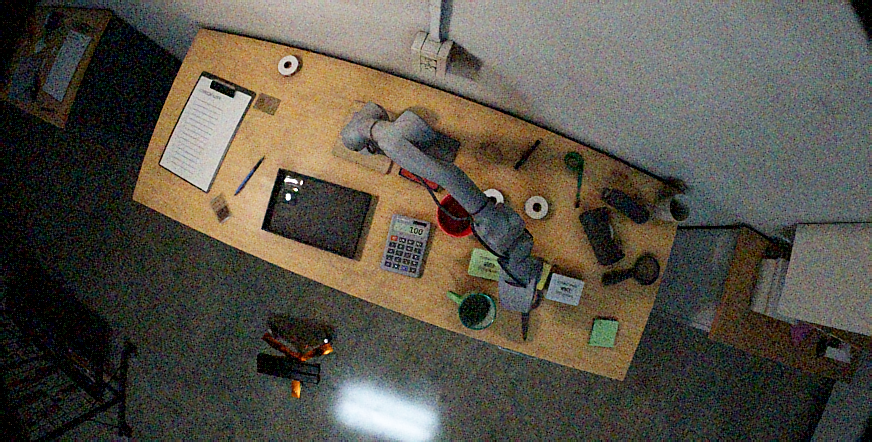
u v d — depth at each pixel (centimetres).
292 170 108.0
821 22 27.5
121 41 118.4
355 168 108.6
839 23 25.2
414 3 68.5
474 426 195.5
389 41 89.7
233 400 191.1
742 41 40.8
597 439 197.8
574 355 110.5
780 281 101.4
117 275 188.6
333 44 101.3
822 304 70.7
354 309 193.8
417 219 107.2
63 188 186.7
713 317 117.9
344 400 193.3
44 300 185.3
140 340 189.0
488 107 109.9
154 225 189.9
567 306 110.4
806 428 204.9
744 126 61.3
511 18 63.4
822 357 112.4
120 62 123.8
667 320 199.4
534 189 110.2
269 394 191.9
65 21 100.1
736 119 60.8
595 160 110.9
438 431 194.9
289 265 107.9
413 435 194.4
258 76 107.7
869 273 56.2
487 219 70.2
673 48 51.6
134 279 189.2
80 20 100.5
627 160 111.2
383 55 99.8
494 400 195.9
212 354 190.9
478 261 105.2
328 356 193.2
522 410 196.4
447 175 63.7
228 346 191.3
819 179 60.4
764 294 106.9
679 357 199.7
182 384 190.0
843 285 64.6
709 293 124.8
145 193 106.2
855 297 59.3
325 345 183.7
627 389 198.5
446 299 109.3
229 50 107.3
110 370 187.7
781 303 87.3
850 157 46.1
